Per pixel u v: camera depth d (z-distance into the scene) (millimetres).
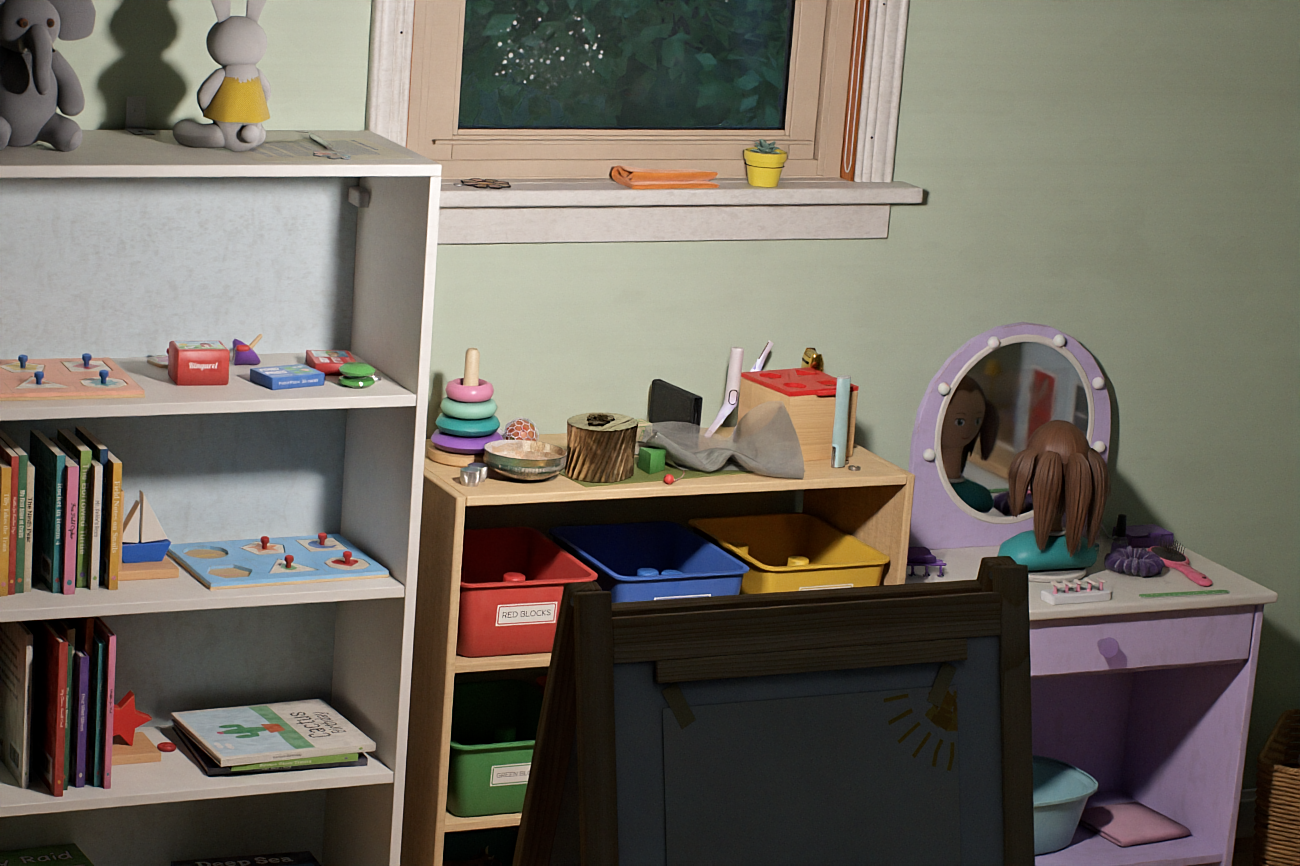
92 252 4967
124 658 5156
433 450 5155
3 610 4745
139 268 5005
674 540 5447
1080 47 5652
